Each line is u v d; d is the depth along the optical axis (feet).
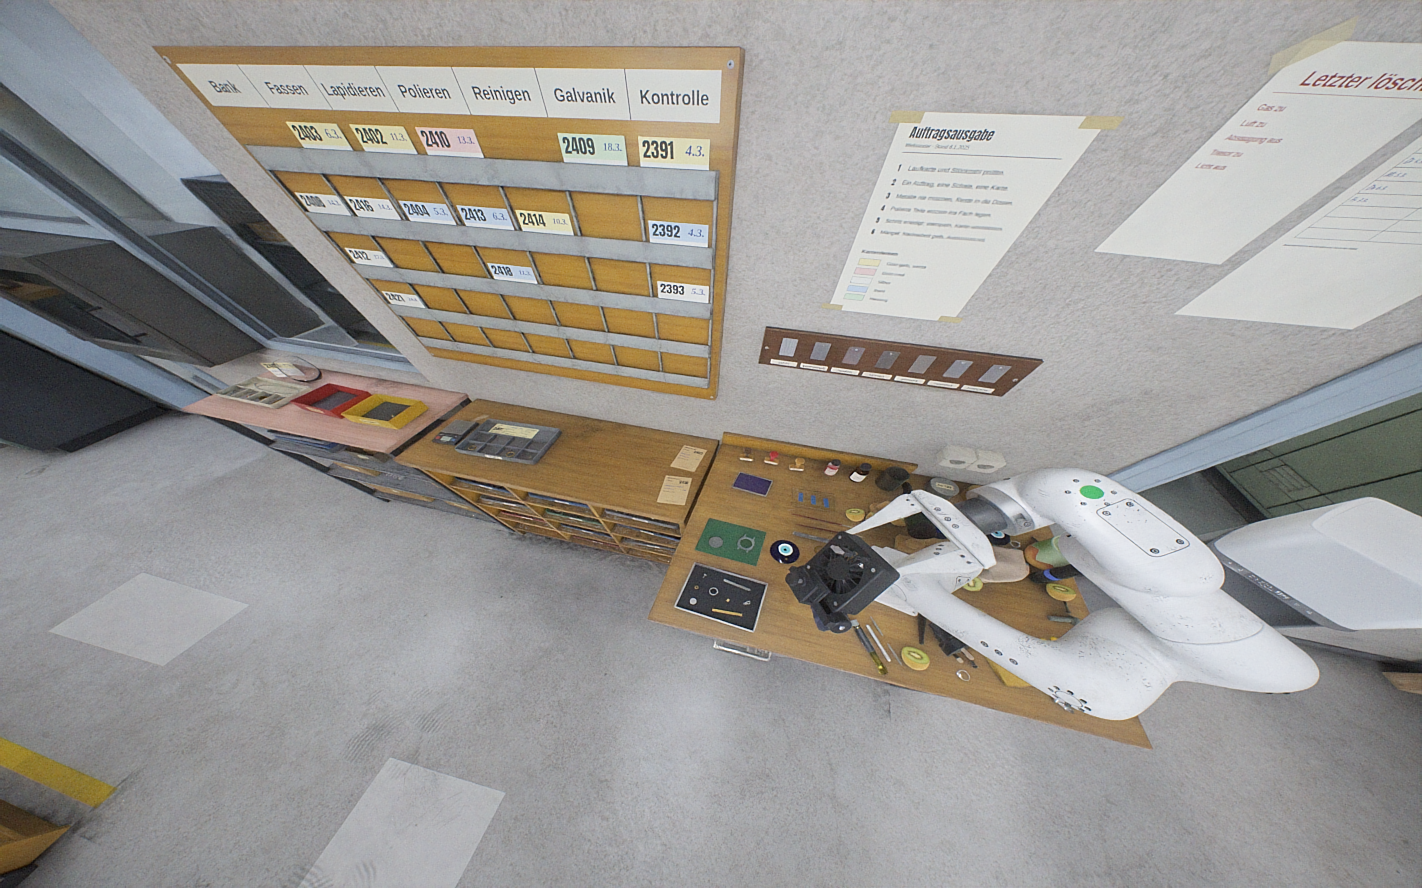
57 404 6.420
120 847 3.200
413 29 1.434
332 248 2.571
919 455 3.091
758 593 2.444
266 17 1.509
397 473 4.075
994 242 1.600
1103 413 2.272
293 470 6.520
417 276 2.474
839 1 1.138
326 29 1.498
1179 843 3.366
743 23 1.223
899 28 1.157
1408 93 1.046
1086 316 1.790
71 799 3.412
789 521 2.902
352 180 1.980
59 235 3.406
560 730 3.875
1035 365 2.041
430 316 2.820
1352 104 1.084
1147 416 2.216
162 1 1.544
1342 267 1.409
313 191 2.099
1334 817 3.518
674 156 1.528
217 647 4.386
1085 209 1.437
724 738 3.857
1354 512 2.567
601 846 3.270
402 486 4.870
